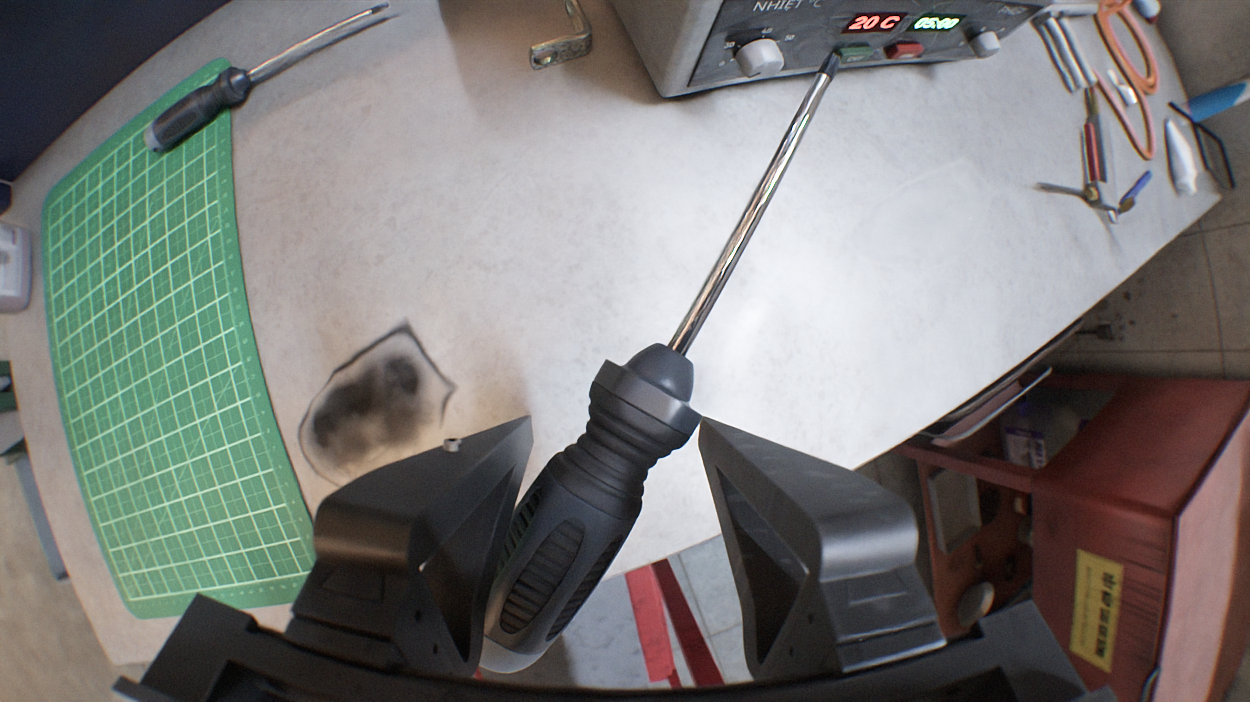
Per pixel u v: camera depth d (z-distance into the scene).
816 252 0.295
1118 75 0.341
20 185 0.241
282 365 0.270
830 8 0.194
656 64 0.254
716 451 0.126
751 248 0.292
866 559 0.066
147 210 0.257
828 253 0.296
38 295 0.245
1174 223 0.344
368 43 0.276
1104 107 0.333
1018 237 0.311
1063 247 0.317
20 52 0.154
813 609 0.067
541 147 0.284
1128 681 0.360
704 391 0.289
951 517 1.005
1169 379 0.537
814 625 0.065
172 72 0.261
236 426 0.263
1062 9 0.305
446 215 0.280
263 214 0.270
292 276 0.271
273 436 0.266
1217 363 0.443
